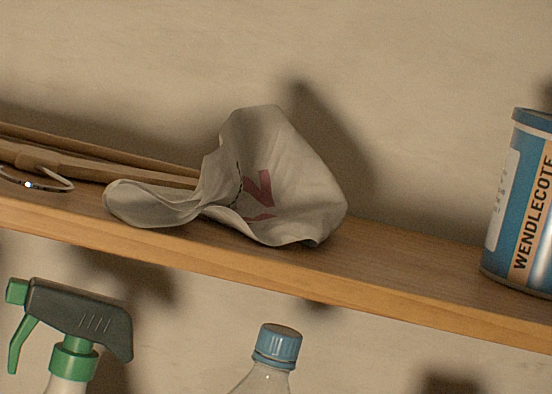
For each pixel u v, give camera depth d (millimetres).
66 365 1015
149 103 1136
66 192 919
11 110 1122
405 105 1164
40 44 1116
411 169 1175
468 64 1165
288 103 1151
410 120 1167
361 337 1197
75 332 1015
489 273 1057
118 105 1133
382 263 1003
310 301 1185
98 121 1133
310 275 918
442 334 1206
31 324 1013
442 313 935
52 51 1118
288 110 1152
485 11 1158
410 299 930
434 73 1163
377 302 928
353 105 1159
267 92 1147
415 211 1183
